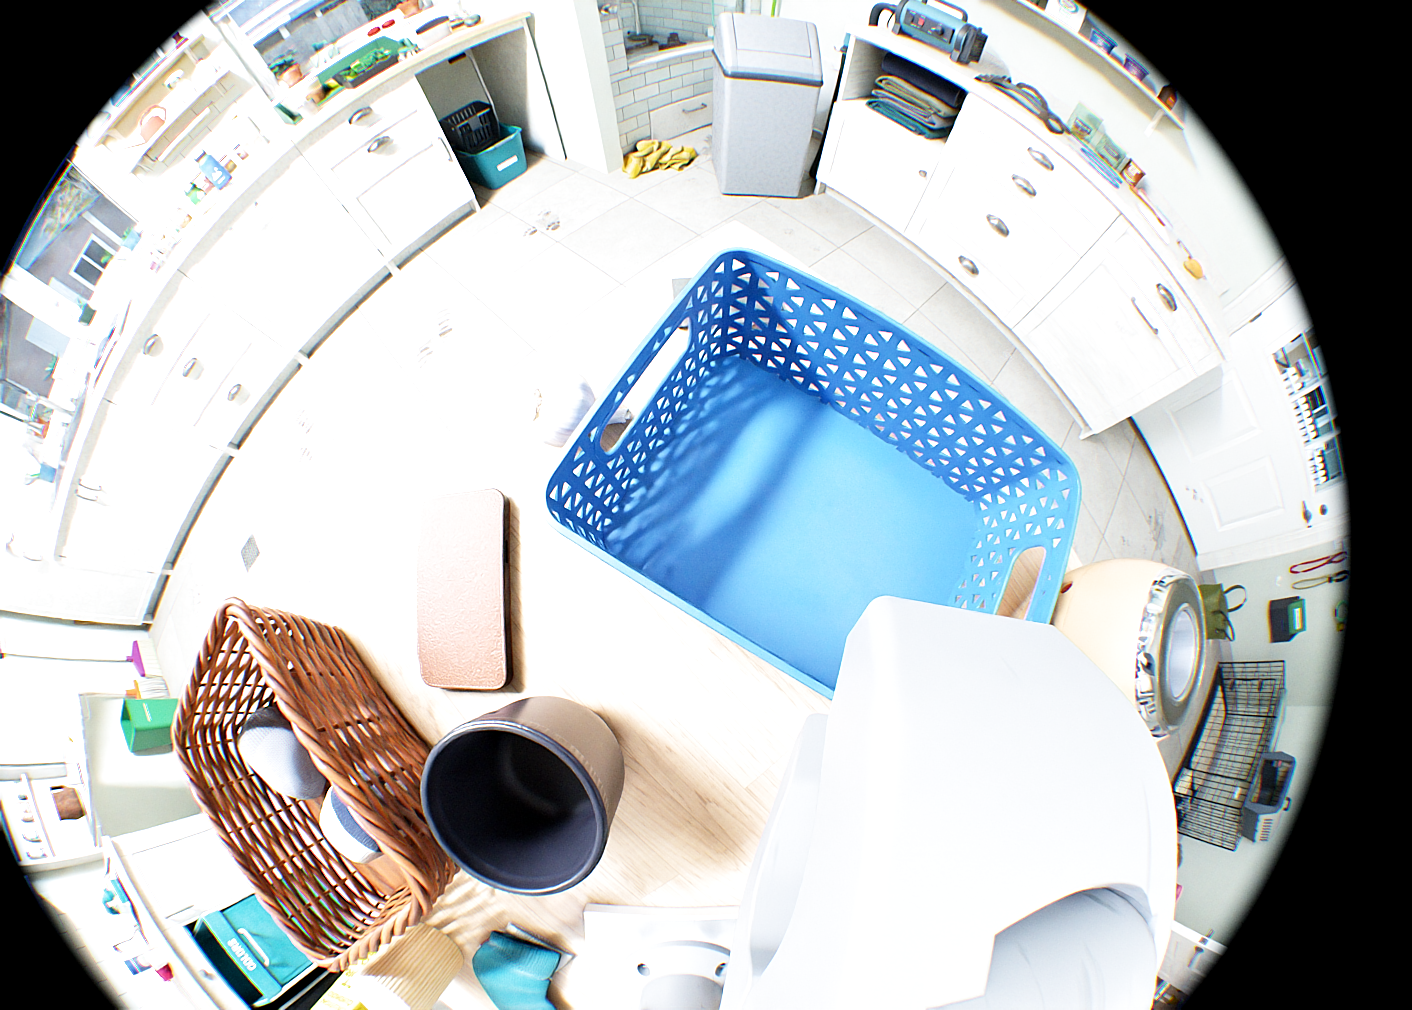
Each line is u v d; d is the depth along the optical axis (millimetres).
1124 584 156
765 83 828
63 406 527
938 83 578
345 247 1180
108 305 541
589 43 790
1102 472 1112
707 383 312
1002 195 731
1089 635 170
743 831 267
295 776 243
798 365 281
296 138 610
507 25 688
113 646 1062
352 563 322
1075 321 839
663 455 306
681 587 291
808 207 1379
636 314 334
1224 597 713
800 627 281
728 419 306
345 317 1489
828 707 277
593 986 237
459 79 1090
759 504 295
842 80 775
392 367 1402
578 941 260
